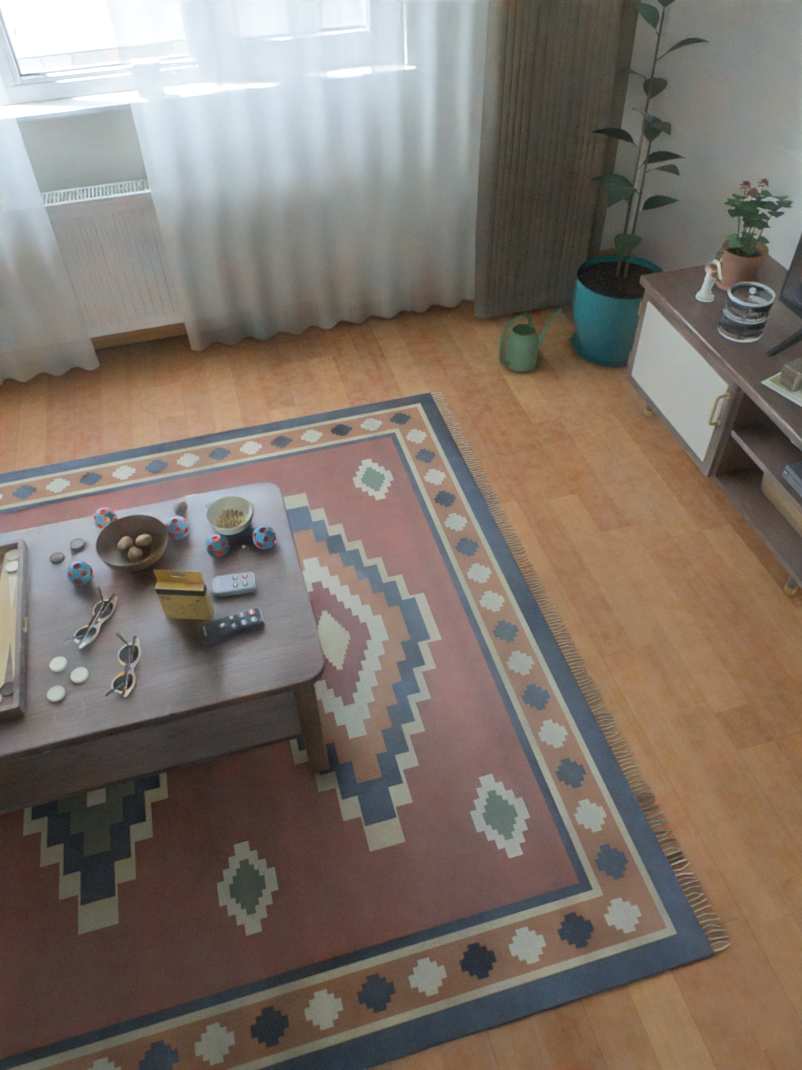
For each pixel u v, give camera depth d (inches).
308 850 69.75
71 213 104.82
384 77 101.55
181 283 113.48
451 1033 59.99
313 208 110.98
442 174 113.39
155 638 64.94
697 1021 60.26
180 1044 59.97
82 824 71.90
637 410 110.69
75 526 73.98
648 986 61.96
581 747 75.78
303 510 98.69
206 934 65.24
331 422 110.39
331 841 70.24
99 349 124.63
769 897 66.22
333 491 100.88
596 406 111.54
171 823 71.75
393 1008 61.23
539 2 96.46
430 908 66.17
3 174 98.61
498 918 65.49
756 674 81.00
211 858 69.49
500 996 61.60
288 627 65.34
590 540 94.21
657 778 73.64
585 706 78.79
